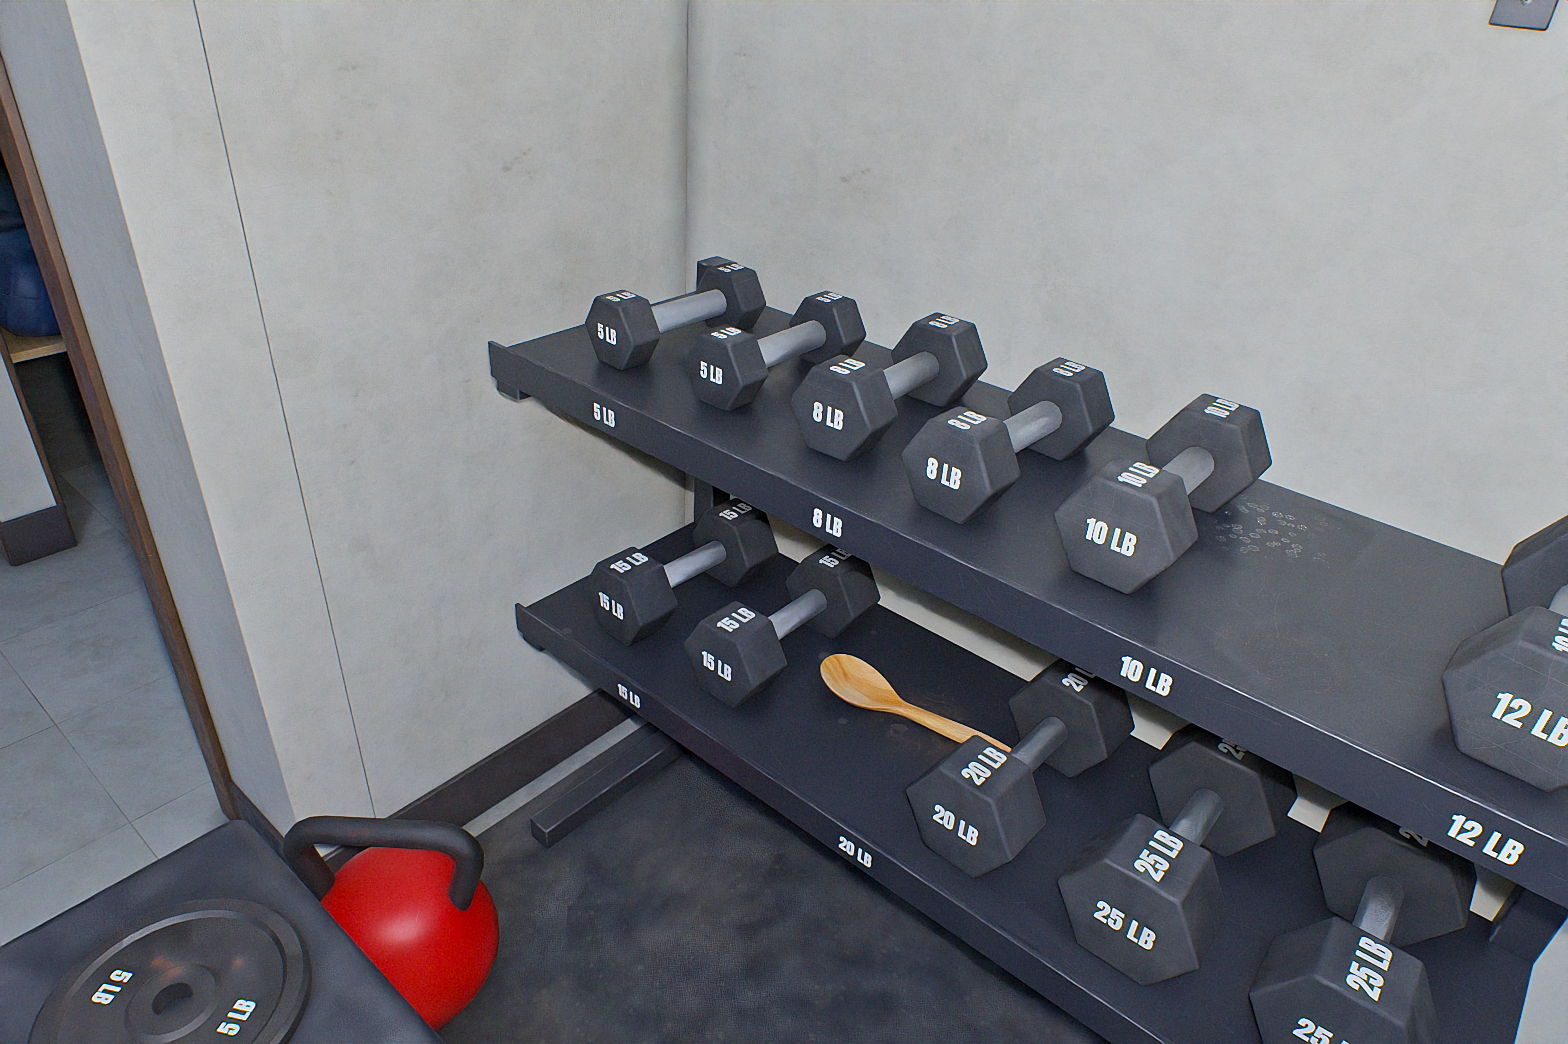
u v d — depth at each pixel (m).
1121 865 0.867
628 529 1.580
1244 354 0.988
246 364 1.024
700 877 1.479
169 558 1.225
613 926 1.400
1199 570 0.825
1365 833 0.926
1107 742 1.071
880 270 1.234
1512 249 0.816
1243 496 0.939
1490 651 0.621
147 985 0.798
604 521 1.530
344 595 1.223
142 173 0.888
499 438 1.314
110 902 0.881
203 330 0.979
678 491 1.639
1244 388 1.000
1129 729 1.102
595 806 1.555
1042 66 1.012
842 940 1.402
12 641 1.838
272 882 0.910
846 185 1.220
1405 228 0.860
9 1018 0.786
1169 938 0.858
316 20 0.949
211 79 0.902
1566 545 0.725
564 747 1.654
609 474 1.499
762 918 1.426
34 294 2.067
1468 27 0.781
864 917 1.437
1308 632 0.759
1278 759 0.675
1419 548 0.876
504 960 1.345
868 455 0.964
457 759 1.484
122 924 0.864
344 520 1.183
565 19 1.151
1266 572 0.828
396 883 1.176
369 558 1.230
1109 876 0.876
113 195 0.890
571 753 1.675
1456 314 0.859
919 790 0.997
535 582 1.467
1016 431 0.904
